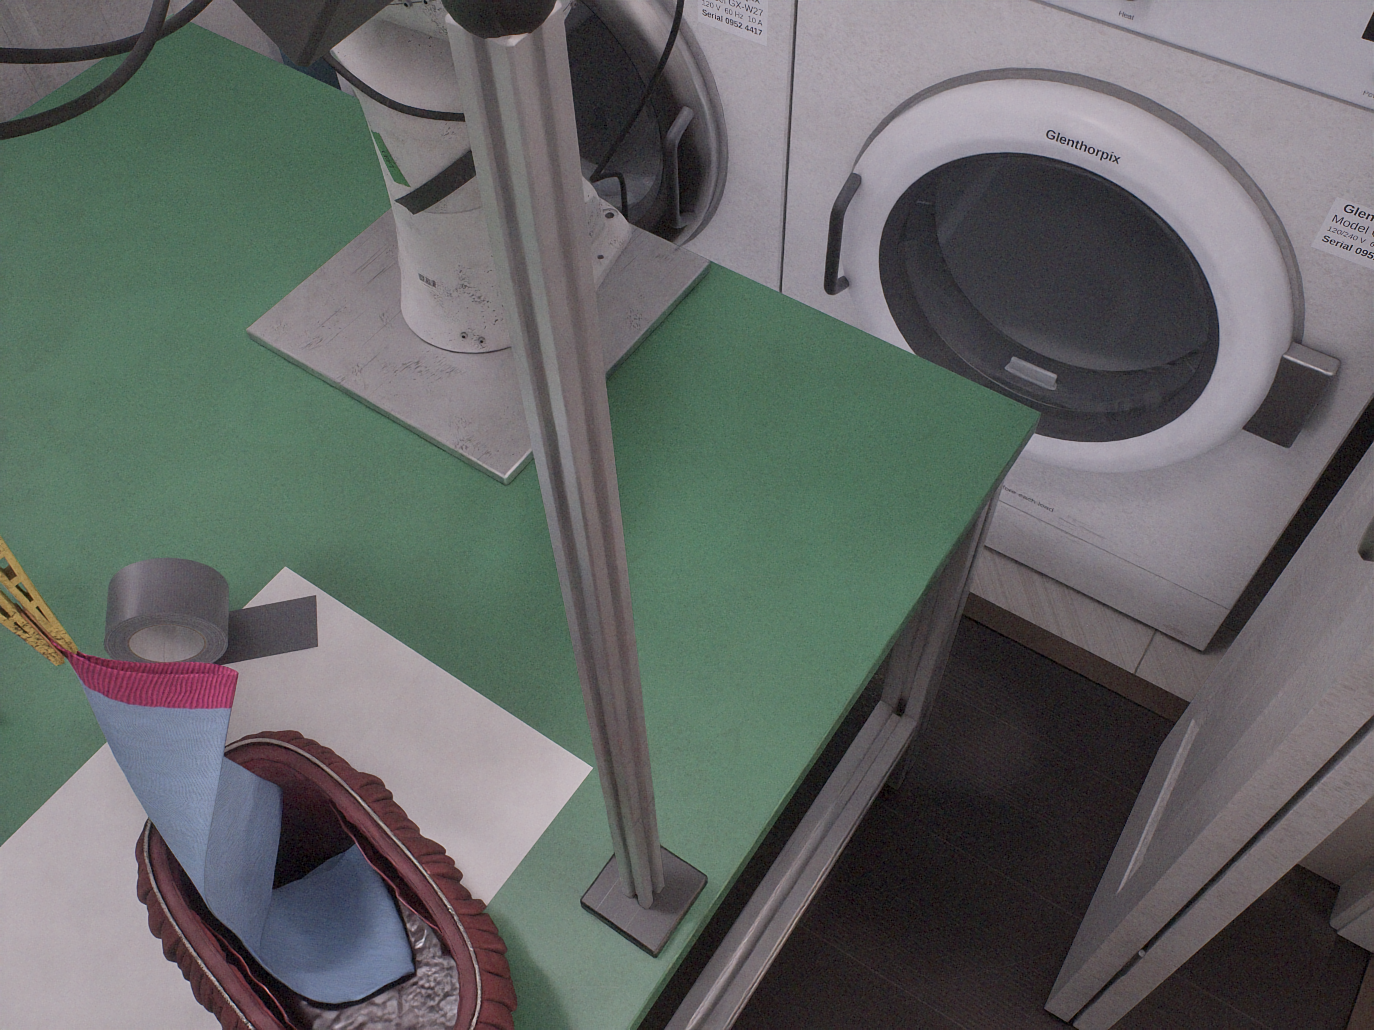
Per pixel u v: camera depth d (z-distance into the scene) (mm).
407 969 754
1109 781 1591
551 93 293
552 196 320
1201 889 1046
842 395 1032
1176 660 1690
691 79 1414
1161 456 1391
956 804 1578
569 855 810
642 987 761
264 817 726
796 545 947
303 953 765
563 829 820
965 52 1215
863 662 888
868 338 1068
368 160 1219
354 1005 752
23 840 822
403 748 856
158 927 660
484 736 860
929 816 1569
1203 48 1071
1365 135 1052
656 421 1020
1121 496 1544
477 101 291
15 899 800
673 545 949
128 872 809
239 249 1149
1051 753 1615
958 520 957
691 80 1414
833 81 1333
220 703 589
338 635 909
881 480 980
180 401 1043
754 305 1094
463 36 277
